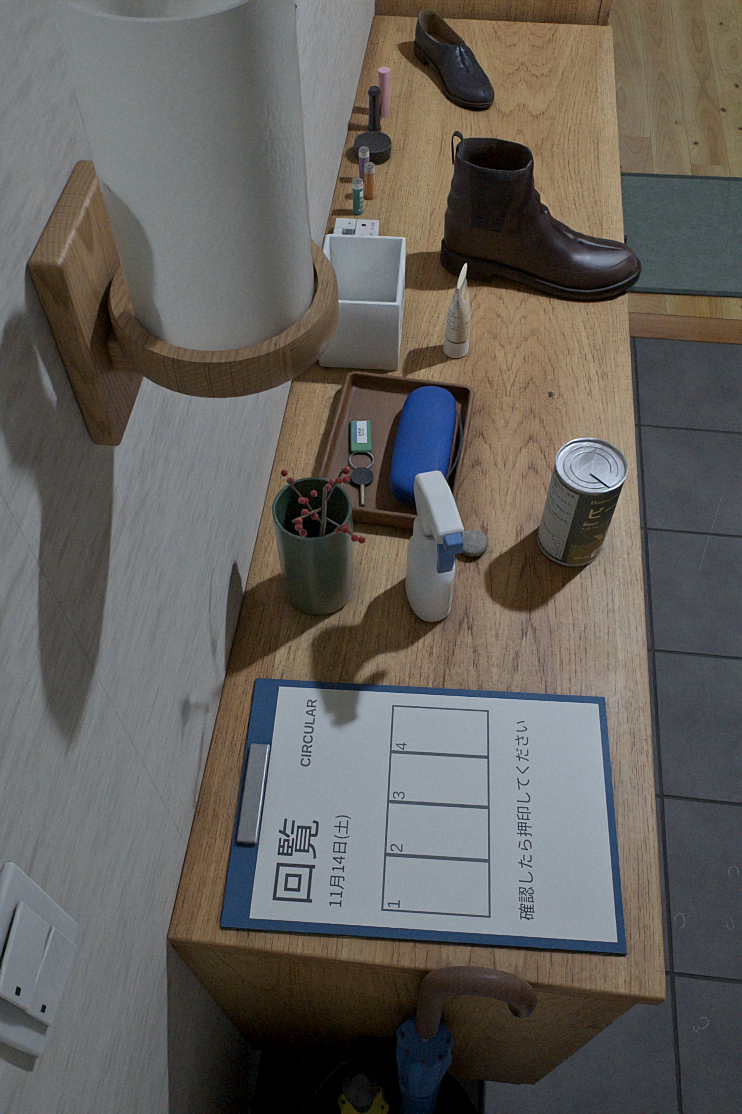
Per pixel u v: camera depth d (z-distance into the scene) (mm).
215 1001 1004
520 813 821
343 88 1336
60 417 468
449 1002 851
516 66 1510
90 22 322
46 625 474
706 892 1612
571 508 897
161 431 635
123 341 446
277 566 974
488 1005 841
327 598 914
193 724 798
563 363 1134
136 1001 701
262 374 440
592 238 1193
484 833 811
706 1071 1461
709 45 3159
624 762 850
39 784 484
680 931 1577
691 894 1611
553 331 1165
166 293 414
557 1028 894
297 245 419
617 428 1075
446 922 771
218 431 792
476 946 764
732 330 2387
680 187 2715
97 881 588
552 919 771
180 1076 871
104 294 468
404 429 1023
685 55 3125
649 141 2853
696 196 2690
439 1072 898
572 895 781
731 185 2717
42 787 488
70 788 527
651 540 2026
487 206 1130
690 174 2757
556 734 862
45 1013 492
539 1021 875
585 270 1173
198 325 425
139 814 665
